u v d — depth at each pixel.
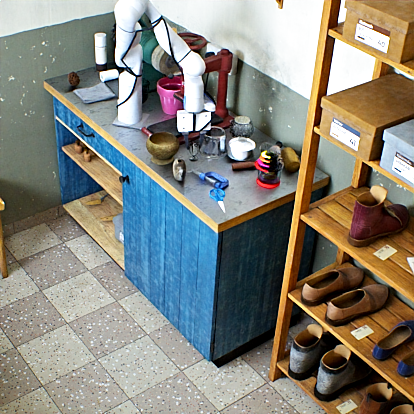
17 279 3.333
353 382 2.749
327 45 2.052
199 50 3.145
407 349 2.422
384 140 1.985
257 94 2.921
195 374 2.933
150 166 2.706
